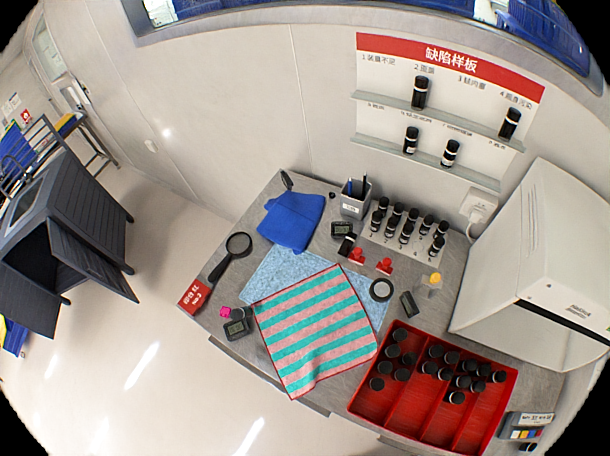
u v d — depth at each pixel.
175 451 0.963
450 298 0.575
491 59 0.312
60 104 2.441
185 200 2.017
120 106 1.337
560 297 0.217
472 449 0.337
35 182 1.153
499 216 0.469
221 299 0.674
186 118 1.049
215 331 0.624
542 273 0.228
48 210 0.963
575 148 0.292
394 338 0.500
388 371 0.450
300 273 0.680
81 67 1.167
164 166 1.782
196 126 1.061
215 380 1.213
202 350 1.320
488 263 0.447
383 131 0.595
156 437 1.011
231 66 0.671
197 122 1.029
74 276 1.523
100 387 1.192
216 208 1.868
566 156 0.322
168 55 0.745
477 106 0.400
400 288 0.617
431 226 0.700
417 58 0.400
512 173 0.457
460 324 0.463
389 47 0.413
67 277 1.529
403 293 0.563
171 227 1.877
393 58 0.428
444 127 0.487
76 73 1.290
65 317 1.529
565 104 0.255
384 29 0.390
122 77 1.025
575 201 0.258
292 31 0.490
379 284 0.592
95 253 1.351
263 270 0.701
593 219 0.230
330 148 0.756
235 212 1.707
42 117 1.000
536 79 0.273
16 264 1.114
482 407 0.396
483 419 0.376
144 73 0.907
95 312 1.533
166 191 2.126
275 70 0.613
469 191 0.557
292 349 0.573
